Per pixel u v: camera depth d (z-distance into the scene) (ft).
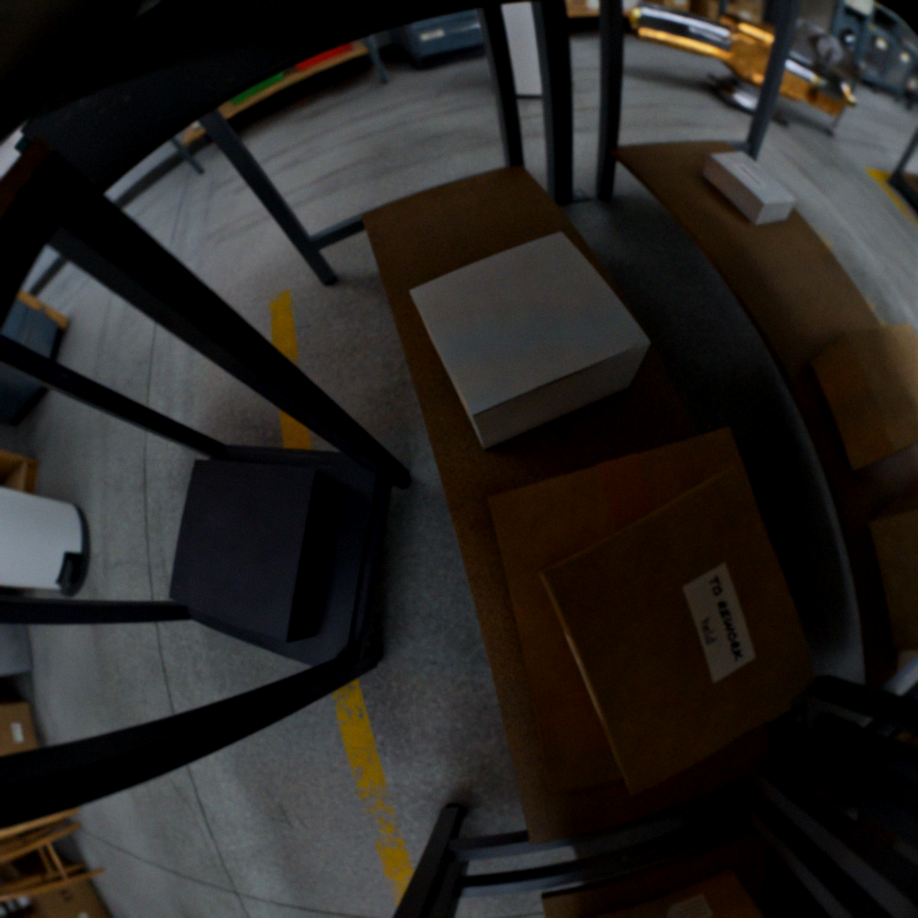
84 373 4.686
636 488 1.193
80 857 2.971
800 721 1.491
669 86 2.939
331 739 2.500
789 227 1.645
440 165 3.475
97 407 1.761
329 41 0.613
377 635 2.588
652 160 2.097
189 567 2.168
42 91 0.438
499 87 1.750
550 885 1.384
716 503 0.852
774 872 1.128
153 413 2.116
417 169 3.553
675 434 1.734
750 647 0.733
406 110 4.015
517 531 1.285
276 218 2.551
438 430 2.115
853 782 0.669
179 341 3.960
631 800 1.374
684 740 0.737
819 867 0.472
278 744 2.598
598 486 1.235
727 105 2.608
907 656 0.896
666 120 2.824
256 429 3.273
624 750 0.784
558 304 1.590
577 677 1.118
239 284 3.863
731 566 0.805
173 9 0.374
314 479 2.035
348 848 2.239
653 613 0.851
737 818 1.154
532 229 2.240
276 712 1.351
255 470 2.161
